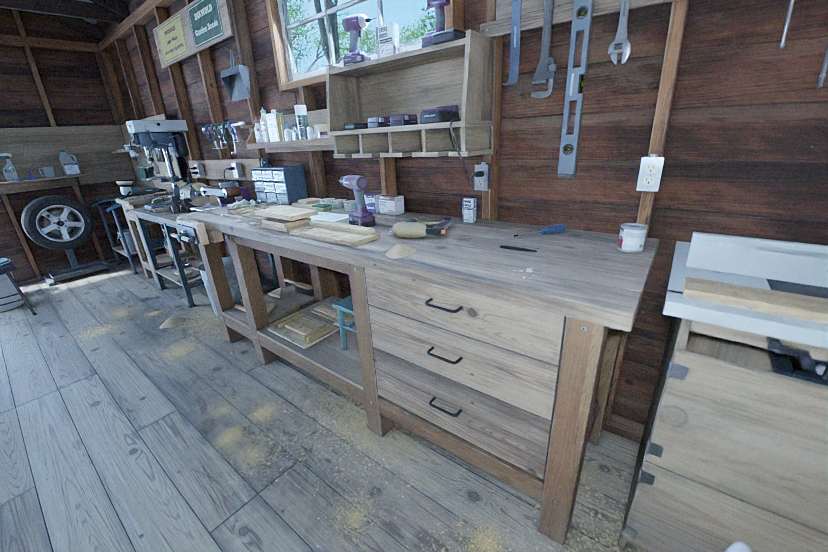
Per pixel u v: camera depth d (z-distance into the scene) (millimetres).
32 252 3787
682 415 841
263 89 2392
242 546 1157
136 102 3729
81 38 3768
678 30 994
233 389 1936
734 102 1031
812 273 788
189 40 2578
